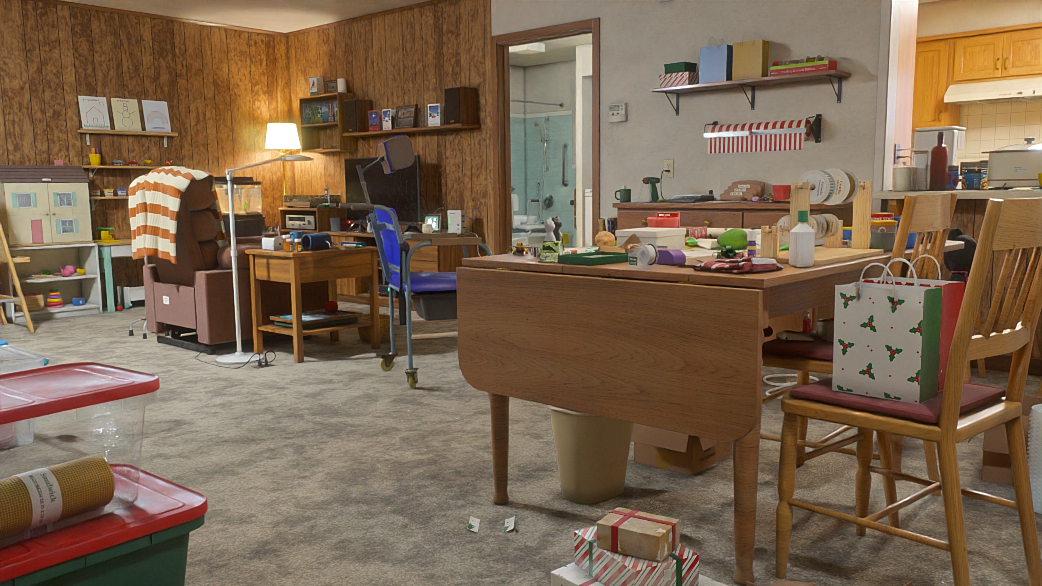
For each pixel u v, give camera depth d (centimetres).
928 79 740.1
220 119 791.9
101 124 712.7
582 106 930.8
